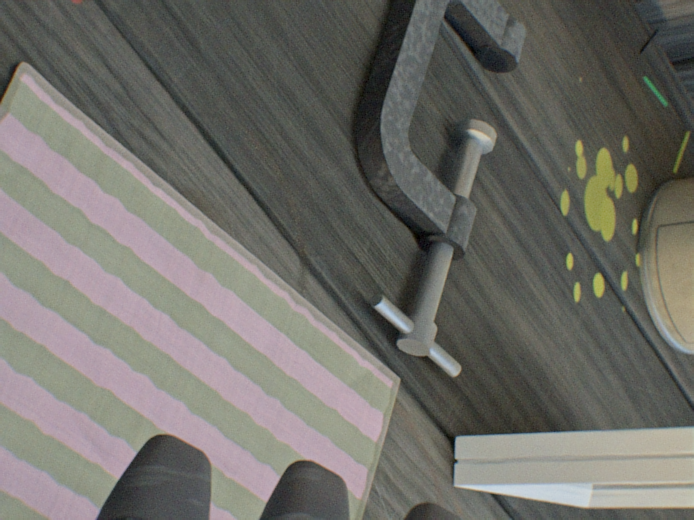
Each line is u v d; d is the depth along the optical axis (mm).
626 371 916
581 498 854
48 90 613
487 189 831
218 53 690
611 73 937
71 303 612
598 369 894
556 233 876
